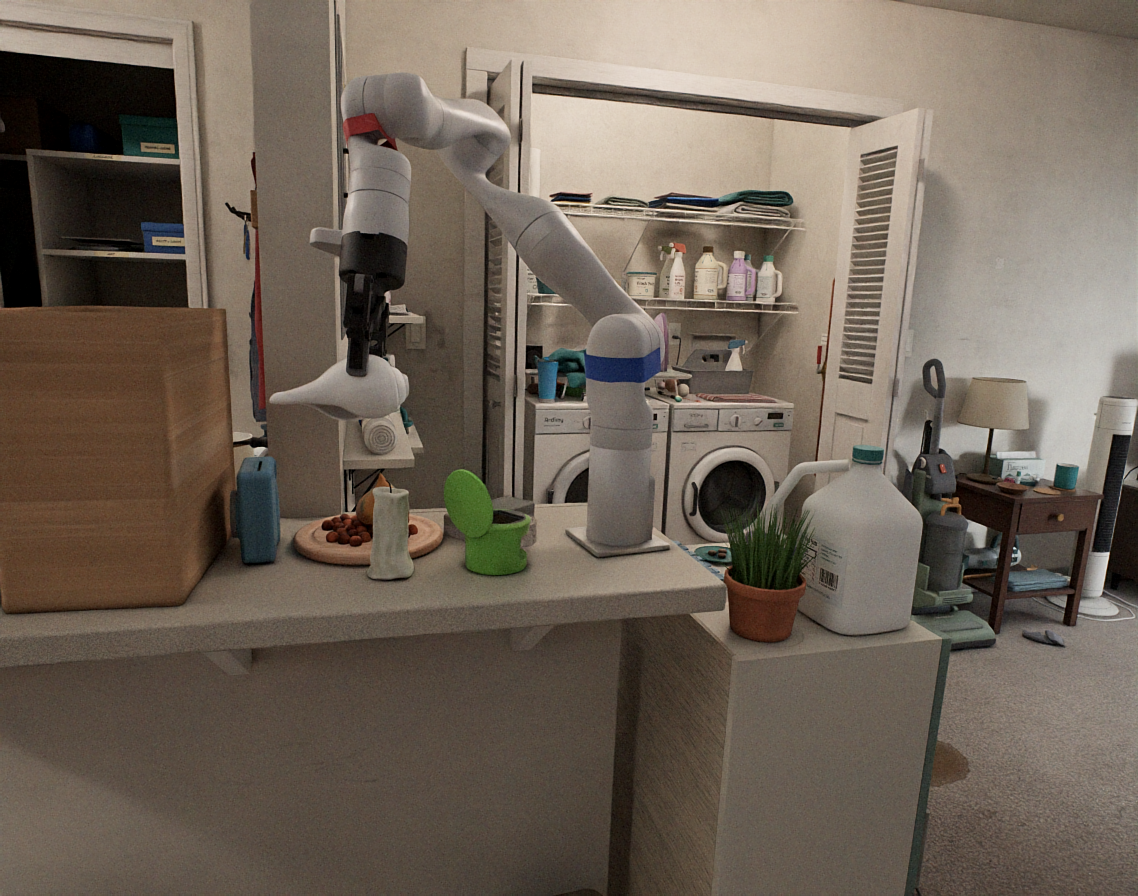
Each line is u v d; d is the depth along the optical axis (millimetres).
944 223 3064
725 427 3338
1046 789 2047
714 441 3344
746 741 1013
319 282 1146
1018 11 2871
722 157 3845
